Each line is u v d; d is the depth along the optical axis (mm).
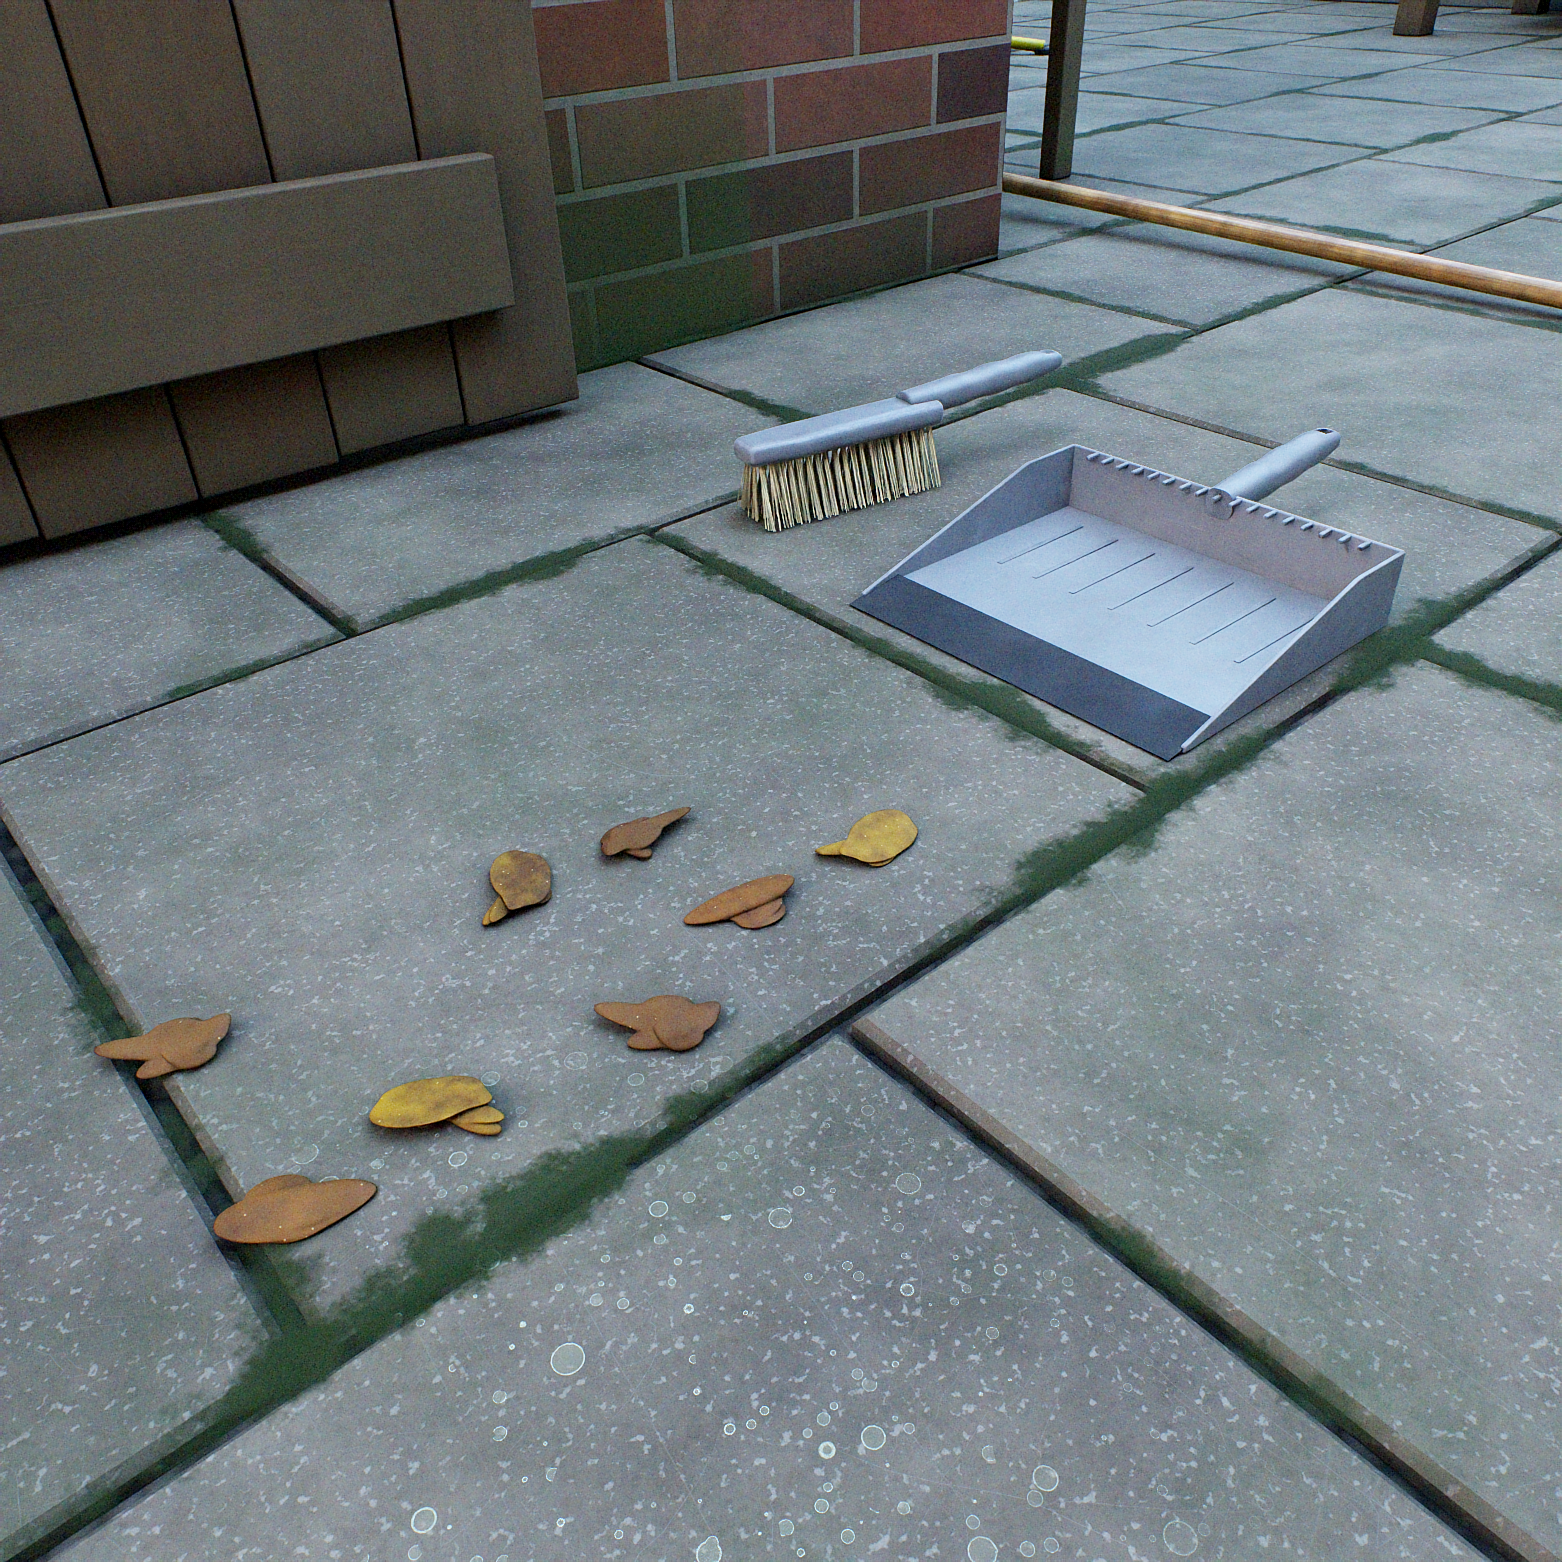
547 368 1086
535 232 1027
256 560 926
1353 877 588
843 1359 405
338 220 910
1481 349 1196
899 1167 464
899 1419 389
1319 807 631
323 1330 417
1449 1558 352
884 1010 528
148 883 610
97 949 573
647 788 661
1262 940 555
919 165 1390
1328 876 589
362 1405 397
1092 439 1040
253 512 969
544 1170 466
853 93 1293
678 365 1228
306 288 917
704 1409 393
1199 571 834
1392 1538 357
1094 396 1135
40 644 808
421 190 936
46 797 670
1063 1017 522
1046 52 3087
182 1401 400
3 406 833
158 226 842
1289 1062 499
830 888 592
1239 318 1294
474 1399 398
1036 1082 495
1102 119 2311
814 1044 529
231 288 886
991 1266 430
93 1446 389
